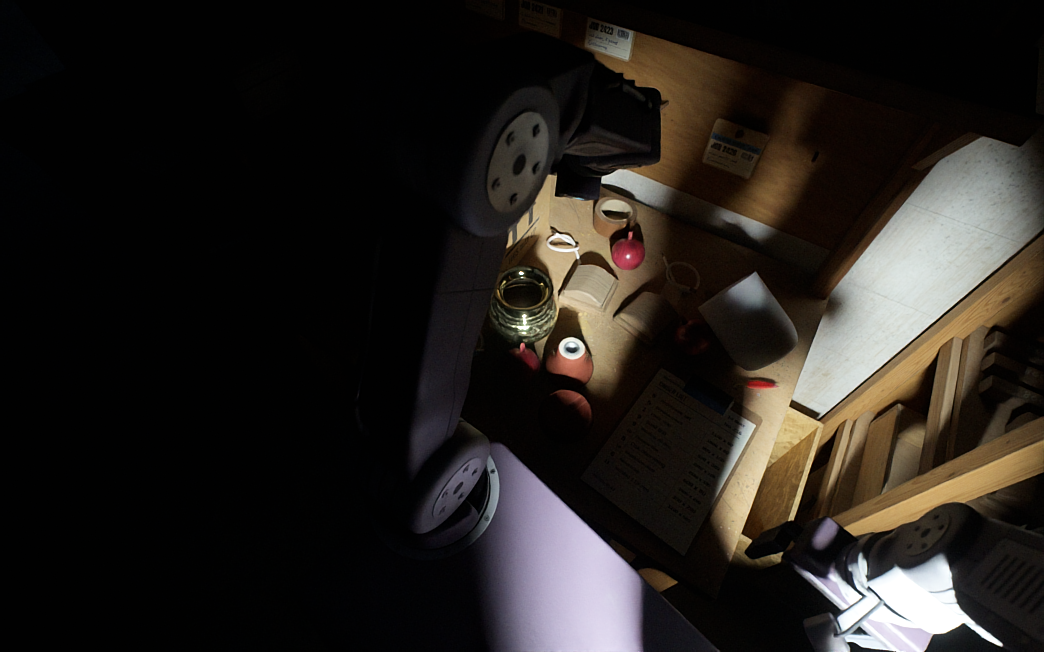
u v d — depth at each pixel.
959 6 0.717
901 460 1.237
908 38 0.648
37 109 1.382
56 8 2.495
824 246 1.043
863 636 0.472
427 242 0.260
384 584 0.473
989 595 0.247
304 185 1.274
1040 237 0.837
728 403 0.916
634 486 0.831
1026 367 0.903
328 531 1.633
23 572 1.537
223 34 1.746
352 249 1.144
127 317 2.120
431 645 0.445
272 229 1.176
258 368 1.990
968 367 0.938
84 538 1.599
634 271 1.129
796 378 0.972
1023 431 0.638
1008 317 0.963
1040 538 0.246
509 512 0.515
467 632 0.451
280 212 1.211
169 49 1.641
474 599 0.467
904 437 1.263
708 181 1.087
